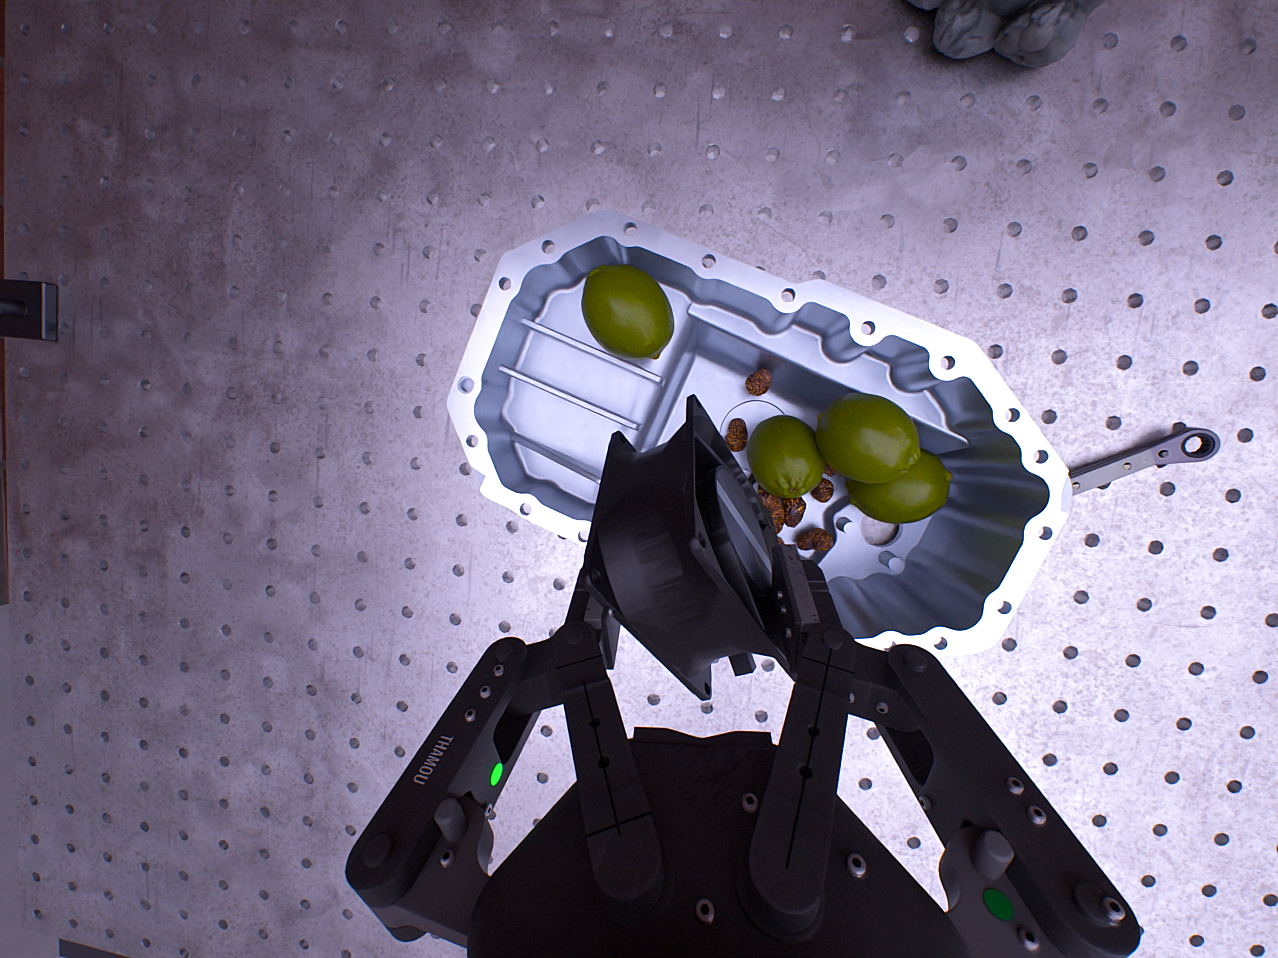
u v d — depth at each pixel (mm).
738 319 363
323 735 508
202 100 469
